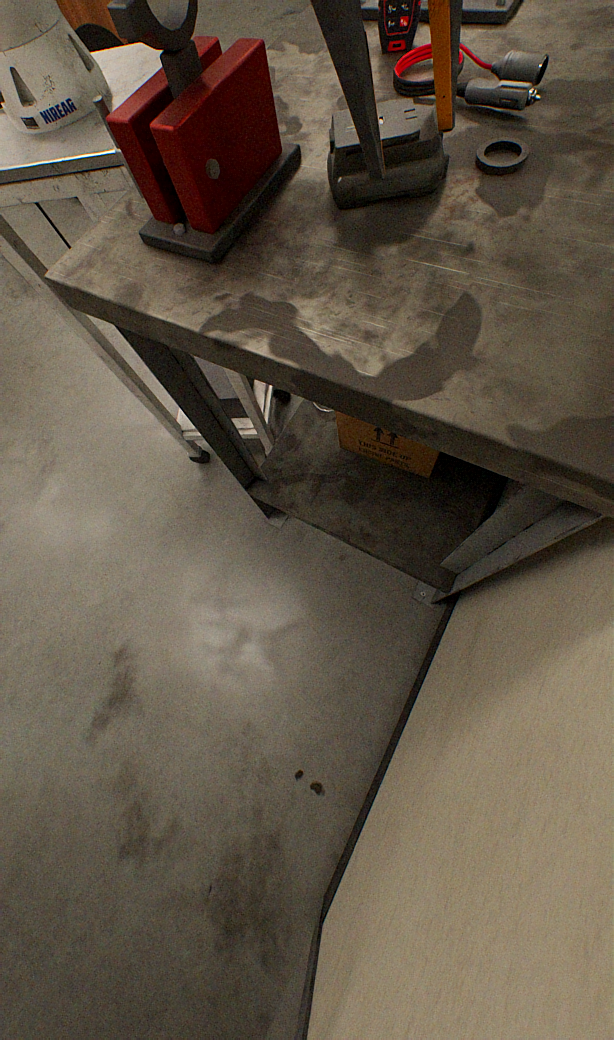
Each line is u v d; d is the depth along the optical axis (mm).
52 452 1467
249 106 343
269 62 520
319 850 892
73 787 1018
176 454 1378
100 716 1076
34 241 2039
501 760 375
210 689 1060
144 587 1203
